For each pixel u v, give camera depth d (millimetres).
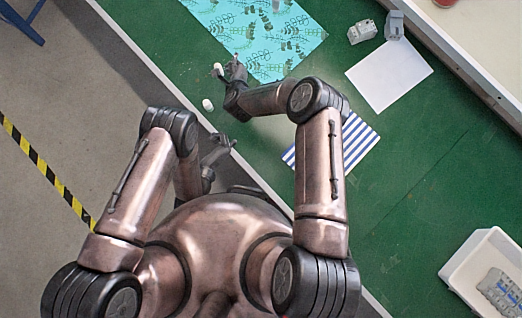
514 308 1019
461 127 1166
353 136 1160
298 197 624
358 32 1159
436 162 1150
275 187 1142
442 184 1140
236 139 1164
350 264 568
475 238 1073
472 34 852
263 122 1172
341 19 1221
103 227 582
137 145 709
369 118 1172
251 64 1198
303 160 645
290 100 713
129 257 586
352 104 1179
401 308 1087
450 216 1126
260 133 1166
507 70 839
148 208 626
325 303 527
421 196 1135
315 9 1227
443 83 1188
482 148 1156
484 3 863
